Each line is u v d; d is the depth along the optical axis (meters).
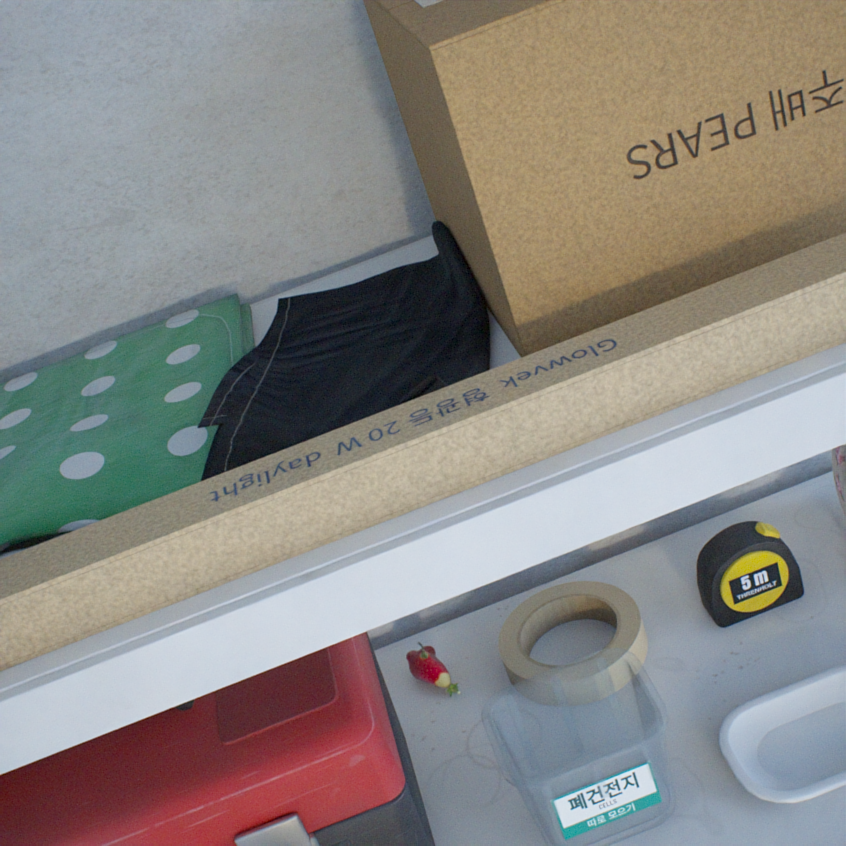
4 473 0.695
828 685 0.840
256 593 0.576
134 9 0.797
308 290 0.863
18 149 0.822
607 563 1.039
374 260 0.872
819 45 0.620
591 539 0.592
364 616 0.586
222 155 0.850
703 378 0.591
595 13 0.590
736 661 0.899
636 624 0.928
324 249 0.896
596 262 0.650
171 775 0.729
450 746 0.917
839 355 0.590
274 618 0.576
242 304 0.855
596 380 0.579
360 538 0.586
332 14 0.823
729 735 0.825
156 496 0.648
